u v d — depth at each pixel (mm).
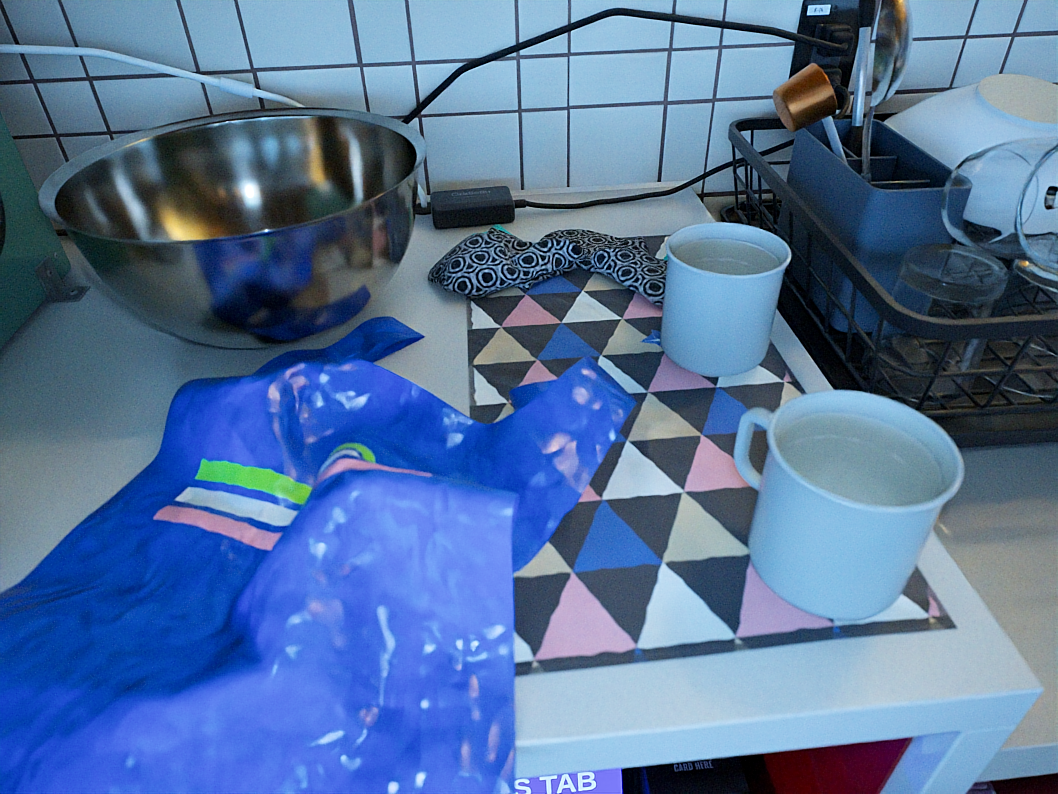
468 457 486
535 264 660
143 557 423
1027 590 483
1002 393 538
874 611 369
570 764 352
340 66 759
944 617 384
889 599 367
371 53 753
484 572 357
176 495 463
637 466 482
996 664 363
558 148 832
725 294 501
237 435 464
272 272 496
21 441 517
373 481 363
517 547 426
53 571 419
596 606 395
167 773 310
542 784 670
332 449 486
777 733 353
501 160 835
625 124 823
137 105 762
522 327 622
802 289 717
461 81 778
